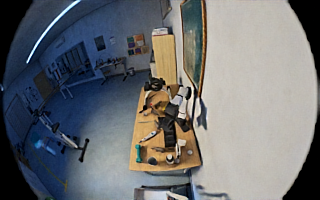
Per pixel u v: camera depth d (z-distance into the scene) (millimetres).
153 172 1188
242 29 172
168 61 1543
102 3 1902
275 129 104
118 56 3530
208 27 367
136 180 1090
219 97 408
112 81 3717
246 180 153
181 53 1092
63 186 642
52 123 1950
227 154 320
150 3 2332
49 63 2988
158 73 1676
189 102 1032
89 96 3090
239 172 208
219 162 380
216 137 445
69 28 2287
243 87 237
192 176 949
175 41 1333
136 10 2468
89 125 2007
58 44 2430
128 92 2914
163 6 2181
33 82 2291
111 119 2121
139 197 720
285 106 79
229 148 312
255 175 124
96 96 3009
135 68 3916
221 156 370
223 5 197
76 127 1959
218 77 395
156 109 1202
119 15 2509
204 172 574
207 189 455
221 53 330
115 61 3303
